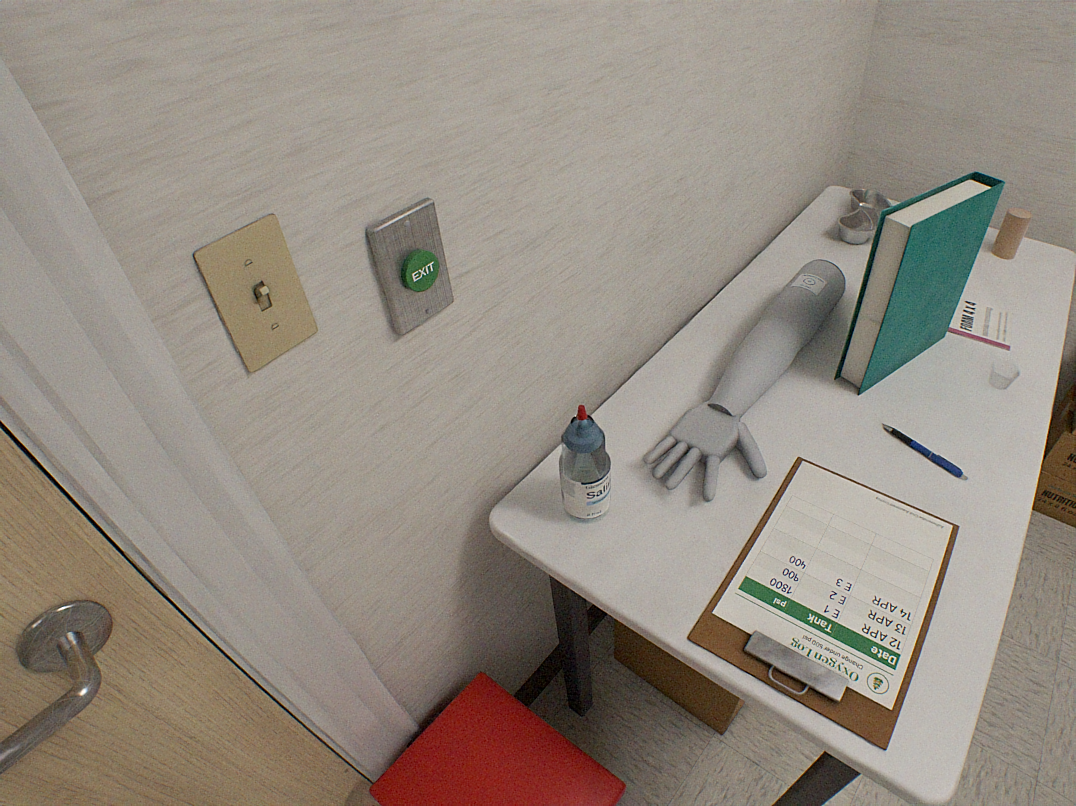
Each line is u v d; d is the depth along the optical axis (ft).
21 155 0.924
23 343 1.055
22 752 1.158
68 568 1.328
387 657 2.608
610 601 2.233
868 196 4.491
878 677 1.890
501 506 2.608
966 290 3.599
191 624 1.689
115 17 1.004
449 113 1.734
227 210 1.337
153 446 1.353
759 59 3.183
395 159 1.656
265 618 1.860
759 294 3.685
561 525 2.512
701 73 2.757
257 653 1.904
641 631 2.169
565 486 2.390
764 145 3.696
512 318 2.376
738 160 3.467
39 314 1.058
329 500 1.973
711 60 2.782
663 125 2.677
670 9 2.362
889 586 2.141
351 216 1.621
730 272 4.051
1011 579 2.117
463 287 2.090
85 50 0.990
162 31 1.073
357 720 2.517
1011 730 3.765
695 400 3.017
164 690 1.688
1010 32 4.040
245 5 1.172
